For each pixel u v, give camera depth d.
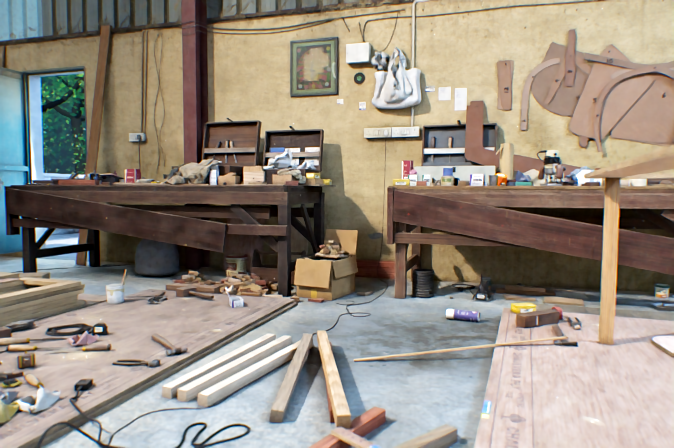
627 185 3.362
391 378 2.192
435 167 4.063
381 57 4.618
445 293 4.047
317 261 3.784
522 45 4.296
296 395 2.004
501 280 4.463
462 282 4.548
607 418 1.663
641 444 1.492
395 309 3.485
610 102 4.104
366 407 1.895
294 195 4.012
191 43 4.998
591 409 1.732
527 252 4.385
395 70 4.577
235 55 5.094
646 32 4.020
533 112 4.303
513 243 3.505
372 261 4.774
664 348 2.373
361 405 1.913
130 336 2.676
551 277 4.339
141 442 1.622
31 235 4.631
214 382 2.082
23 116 5.906
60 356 2.347
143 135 5.431
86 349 2.409
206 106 5.213
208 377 2.068
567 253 3.407
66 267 5.310
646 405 1.767
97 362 2.268
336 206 4.874
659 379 2.015
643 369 2.129
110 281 4.503
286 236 3.845
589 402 1.790
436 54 4.511
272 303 3.485
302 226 4.665
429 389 2.072
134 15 5.567
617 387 1.930
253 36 5.024
